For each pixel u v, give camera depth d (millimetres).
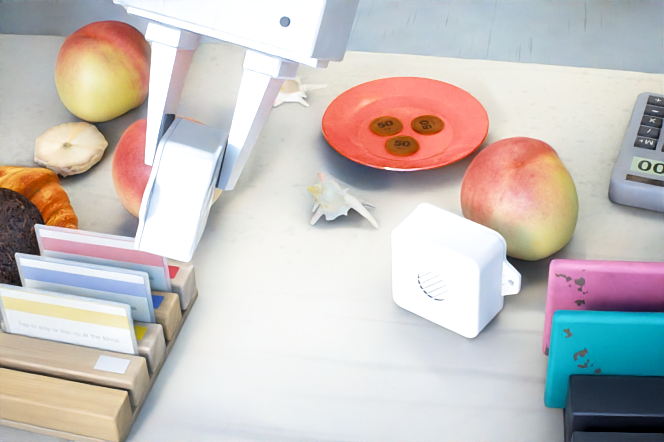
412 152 961
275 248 888
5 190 854
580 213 905
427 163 938
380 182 944
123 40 987
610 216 901
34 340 781
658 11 1231
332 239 893
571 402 707
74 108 996
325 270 867
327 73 1069
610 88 1035
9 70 1099
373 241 890
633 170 912
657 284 736
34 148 999
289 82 1031
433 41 1195
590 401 706
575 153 964
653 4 1243
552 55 1168
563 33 1200
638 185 896
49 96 1060
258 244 892
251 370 794
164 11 718
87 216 926
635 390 710
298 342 812
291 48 691
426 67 1070
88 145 976
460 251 773
